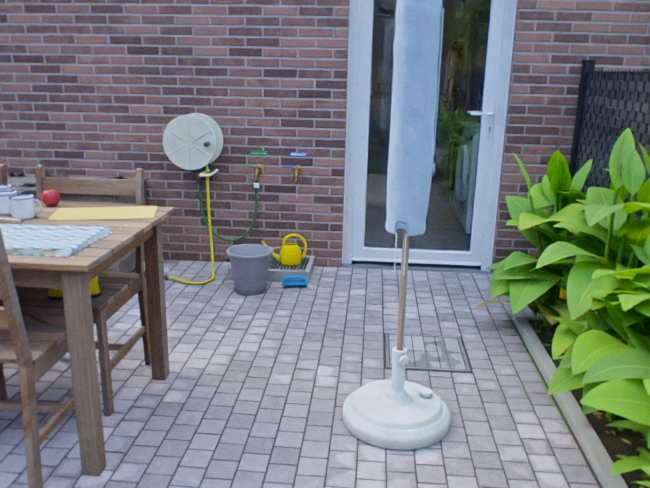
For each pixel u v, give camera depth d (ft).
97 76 13.087
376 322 10.815
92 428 6.390
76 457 6.879
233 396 8.254
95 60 12.998
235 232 13.797
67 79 13.155
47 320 6.868
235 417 7.756
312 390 8.477
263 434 7.408
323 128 13.013
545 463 6.957
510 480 6.652
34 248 6.070
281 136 13.129
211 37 12.683
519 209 10.826
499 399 8.324
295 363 9.240
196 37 12.707
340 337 10.171
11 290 5.502
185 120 12.487
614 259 9.033
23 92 13.307
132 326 10.410
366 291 12.348
